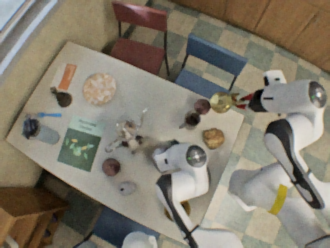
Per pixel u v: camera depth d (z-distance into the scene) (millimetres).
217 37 2167
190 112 1068
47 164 1072
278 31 1890
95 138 1107
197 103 1083
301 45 1879
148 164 1074
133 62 1544
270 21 1836
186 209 962
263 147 1836
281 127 477
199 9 2248
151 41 2152
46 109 1161
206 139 1080
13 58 925
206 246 527
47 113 1154
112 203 1018
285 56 2110
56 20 1150
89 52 1264
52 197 1644
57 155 1086
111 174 994
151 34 2178
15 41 944
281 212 621
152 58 1553
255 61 2086
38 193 1537
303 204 600
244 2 1793
